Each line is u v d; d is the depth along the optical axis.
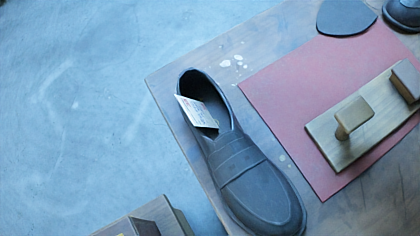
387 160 0.436
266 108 0.499
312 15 0.558
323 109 0.482
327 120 0.460
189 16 1.403
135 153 1.189
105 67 1.375
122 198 1.128
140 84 1.304
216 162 0.409
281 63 0.525
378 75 0.486
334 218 0.420
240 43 0.559
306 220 0.413
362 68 0.496
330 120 0.459
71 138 1.265
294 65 0.520
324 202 0.432
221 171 0.405
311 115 0.481
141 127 1.227
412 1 0.471
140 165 1.167
